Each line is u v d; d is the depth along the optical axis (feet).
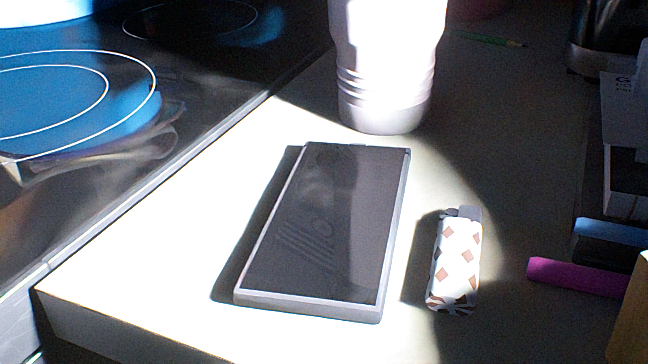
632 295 0.742
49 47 1.958
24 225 1.120
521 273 0.976
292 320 0.905
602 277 0.907
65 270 1.025
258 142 1.387
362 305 0.880
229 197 1.196
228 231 1.101
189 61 1.810
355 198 1.115
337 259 0.968
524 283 0.956
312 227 1.044
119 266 1.028
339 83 1.409
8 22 2.118
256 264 0.966
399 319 0.899
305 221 1.060
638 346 0.745
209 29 2.062
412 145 1.348
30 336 1.030
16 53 1.919
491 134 1.378
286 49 1.868
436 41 1.303
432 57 1.342
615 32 1.437
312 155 1.257
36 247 1.062
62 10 2.164
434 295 0.891
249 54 1.843
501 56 1.783
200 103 1.551
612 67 1.205
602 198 1.029
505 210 1.124
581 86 1.580
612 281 0.901
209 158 1.332
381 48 1.247
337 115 1.491
